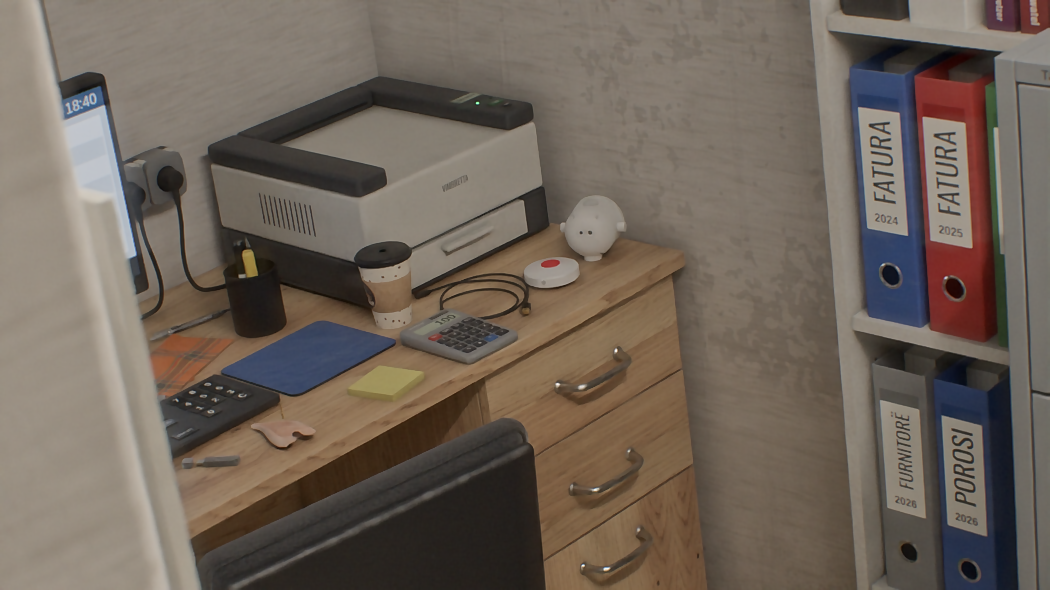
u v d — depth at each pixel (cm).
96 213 42.2
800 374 317.2
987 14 233.1
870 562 275.1
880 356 268.0
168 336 318.2
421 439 314.2
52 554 39.7
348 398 289.1
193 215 337.8
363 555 225.2
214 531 331.3
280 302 313.8
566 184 337.9
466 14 339.6
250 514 336.0
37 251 38.2
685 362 333.7
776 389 321.9
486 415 301.3
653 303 322.0
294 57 346.8
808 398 317.8
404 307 308.3
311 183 315.6
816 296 309.2
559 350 308.6
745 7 298.4
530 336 300.7
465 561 235.0
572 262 317.6
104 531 40.5
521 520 238.5
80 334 39.3
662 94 315.9
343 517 225.4
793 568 333.7
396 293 306.5
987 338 249.7
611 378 318.1
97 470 40.1
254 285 309.9
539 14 327.9
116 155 304.1
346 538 223.0
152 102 328.1
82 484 39.9
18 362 38.4
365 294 316.1
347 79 355.9
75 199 38.8
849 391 265.5
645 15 312.4
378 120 341.7
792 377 318.6
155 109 328.8
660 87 315.7
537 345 302.0
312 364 300.3
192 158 335.6
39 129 37.8
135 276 310.3
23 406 38.6
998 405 254.4
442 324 303.6
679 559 338.2
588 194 335.2
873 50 255.1
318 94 351.9
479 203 326.1
